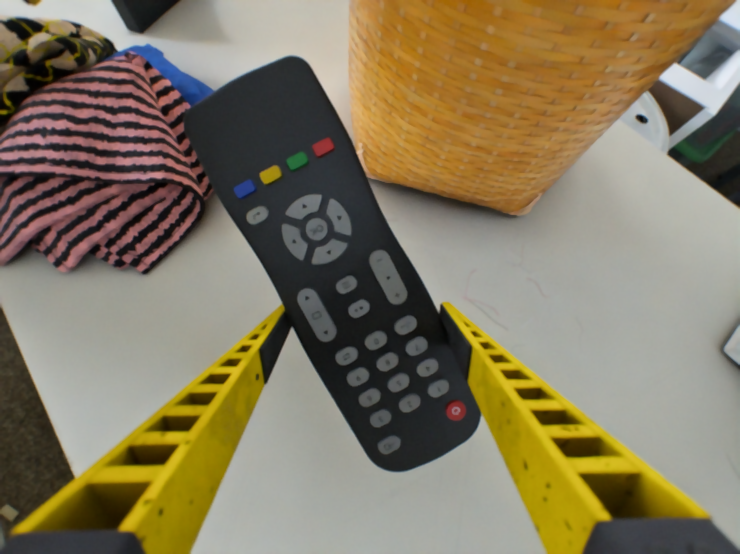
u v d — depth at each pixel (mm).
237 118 124
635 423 233
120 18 356
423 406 137
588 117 186
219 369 94
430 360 134
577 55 148
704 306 279
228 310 236
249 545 183
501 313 257
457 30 152
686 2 131
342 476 201
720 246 309
